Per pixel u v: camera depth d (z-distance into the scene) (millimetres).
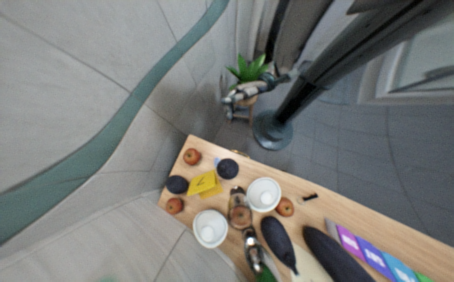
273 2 1252
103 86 195
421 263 285
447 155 982
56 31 162
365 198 898
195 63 448
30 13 154
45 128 174
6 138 165
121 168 286
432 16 343
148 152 388
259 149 1185
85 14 173
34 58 157
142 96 281
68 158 200
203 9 352
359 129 1093
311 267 280
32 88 161
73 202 236
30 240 229
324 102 1262
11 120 162
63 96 173
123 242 241
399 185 923
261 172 385
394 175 944
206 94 684
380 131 1070
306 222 304
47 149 183
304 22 167
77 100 181
